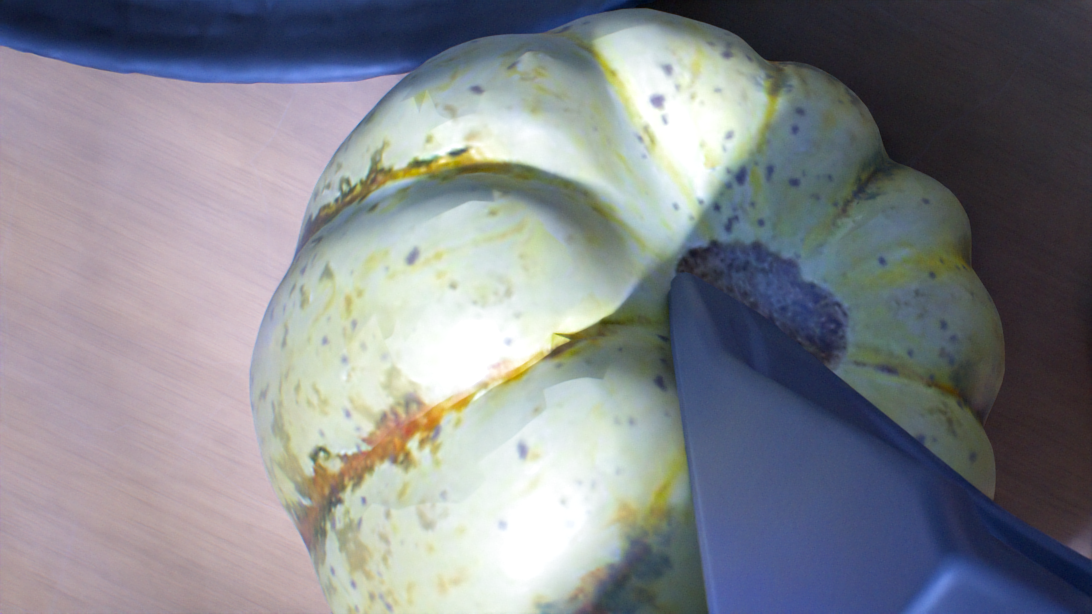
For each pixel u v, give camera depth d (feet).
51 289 0.778
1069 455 0.720
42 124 0.741
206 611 0.843
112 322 0.779
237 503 0.811
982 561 0.237
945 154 0.673
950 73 0.659
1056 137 0.662
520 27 0.629
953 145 0.671
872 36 0.658
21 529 0.842
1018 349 0.703
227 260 0.754
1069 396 0.708
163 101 0.726
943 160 0.674
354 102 0.710
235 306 0.763
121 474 0.816
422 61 0.641
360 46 0.653
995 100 0.660
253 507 0.810
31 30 0.672
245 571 0.827
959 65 0.657
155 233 0.755
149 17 0.678
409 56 0.642
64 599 0.856
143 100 0.727
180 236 0.753
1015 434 0.720
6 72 0.734
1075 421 0.712
